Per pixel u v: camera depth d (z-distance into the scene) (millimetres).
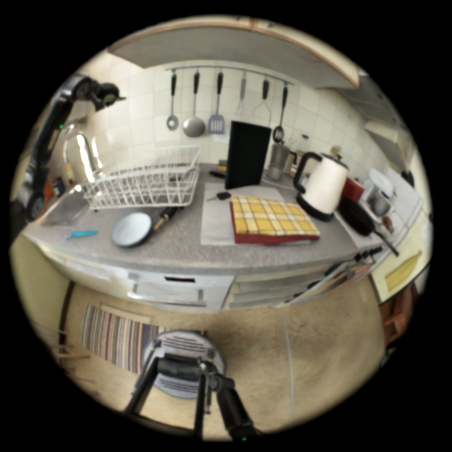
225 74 314
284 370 519
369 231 301
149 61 163
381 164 479
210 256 262
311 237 300
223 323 861
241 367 586
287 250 285
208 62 255
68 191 476
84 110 227
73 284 747
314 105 374
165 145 575
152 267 243
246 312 934
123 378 320
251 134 339
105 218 314
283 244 297
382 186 390
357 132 391
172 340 551
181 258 253
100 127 386
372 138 356
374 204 487
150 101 378
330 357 479
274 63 201
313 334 719
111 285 503
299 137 543
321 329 736
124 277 355
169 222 322
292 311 918
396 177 353
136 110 394
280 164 532
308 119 450
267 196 453
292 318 870
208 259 257
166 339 549
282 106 389
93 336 491
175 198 401
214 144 599
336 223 389
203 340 579
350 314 756
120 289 533
